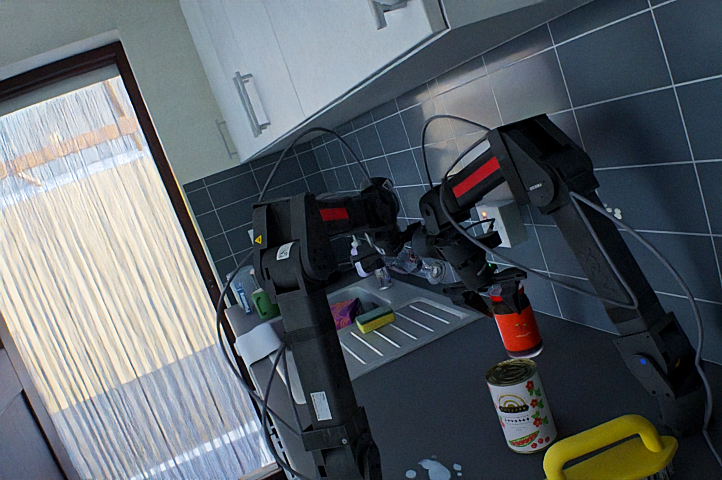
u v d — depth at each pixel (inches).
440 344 50.89
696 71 27.33
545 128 30.87
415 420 39.68
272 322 78.62
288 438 43.77
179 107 94.81
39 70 94.03
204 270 103.98
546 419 31.68
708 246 30.73
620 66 31.86
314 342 28.60
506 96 42.89
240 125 80.77
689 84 28.03
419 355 50.16
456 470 32.66
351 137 79.32
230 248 98.11
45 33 87.91
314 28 36.90
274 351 65.47
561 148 31.42
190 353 228.76
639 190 34.13
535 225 45.74
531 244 47.32
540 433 31.51
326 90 39.37
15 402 87.19
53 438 95.15
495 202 49.18
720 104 26.75
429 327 55.95
